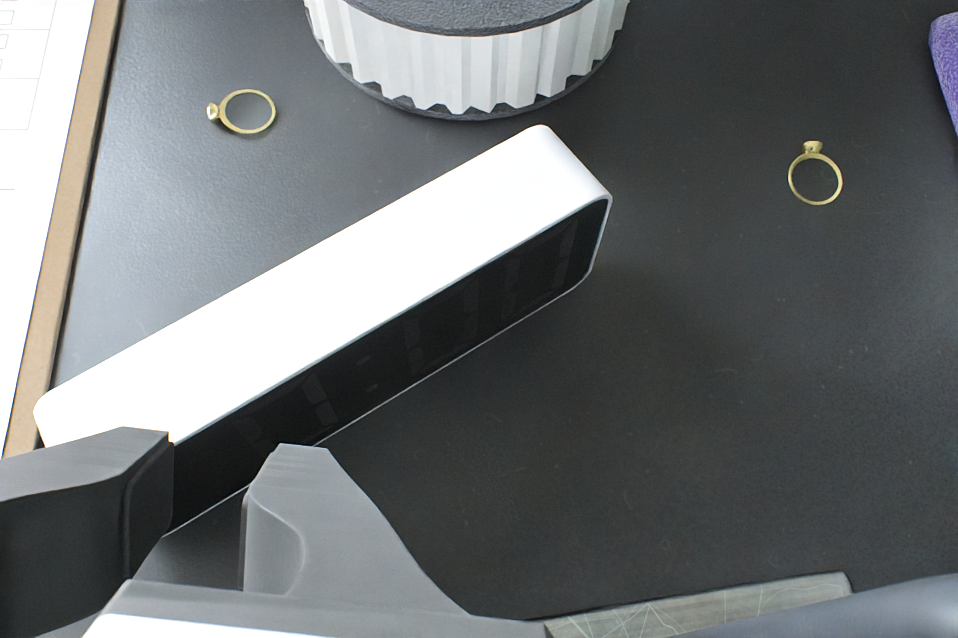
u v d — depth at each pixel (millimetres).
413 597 108
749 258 307
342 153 321
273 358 224
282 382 222
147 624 81
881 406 287
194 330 227
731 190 317
